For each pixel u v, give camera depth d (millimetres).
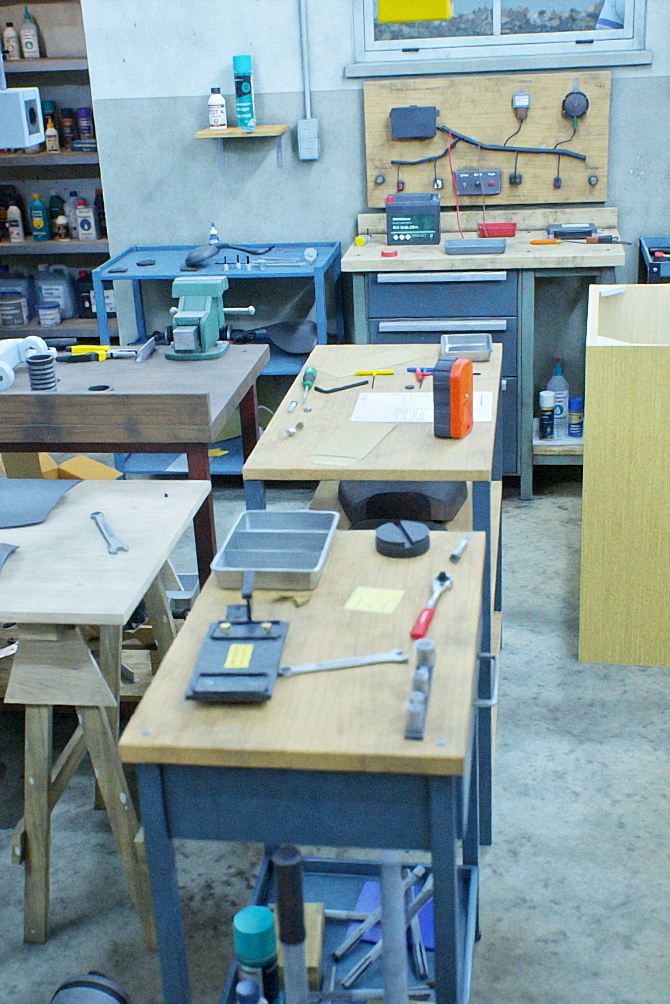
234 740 1634
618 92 4423
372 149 4571
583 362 4791
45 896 2498
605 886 2621
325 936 2303
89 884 2708
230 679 1727
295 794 1659
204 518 2835
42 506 2549
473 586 2015
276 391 5009
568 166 4496
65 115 6633
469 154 4529
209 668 1758
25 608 2180
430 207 4393
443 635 1869
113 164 4769
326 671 1787
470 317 4320
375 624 1911
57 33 6618
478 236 4545
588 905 2570
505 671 3451
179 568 4176
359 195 4680
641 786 2935
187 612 3306
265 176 4704
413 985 2181
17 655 2288
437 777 1608
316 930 2238
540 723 3203
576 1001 2333
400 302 4333
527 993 2357
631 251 4615
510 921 2538
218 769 1662
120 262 4634
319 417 2783
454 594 1992
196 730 1661
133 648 3062
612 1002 2327
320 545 2163
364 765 1599
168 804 1694
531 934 2501
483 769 2692
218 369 3104
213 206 4773
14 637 3343
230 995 2159
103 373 3121
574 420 4530
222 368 3111
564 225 4458
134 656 3214
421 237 4435
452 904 1677
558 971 2405
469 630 1879
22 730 3293
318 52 4515
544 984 2376
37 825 2435
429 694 1706
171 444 2785
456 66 4441
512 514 4459
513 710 3265
